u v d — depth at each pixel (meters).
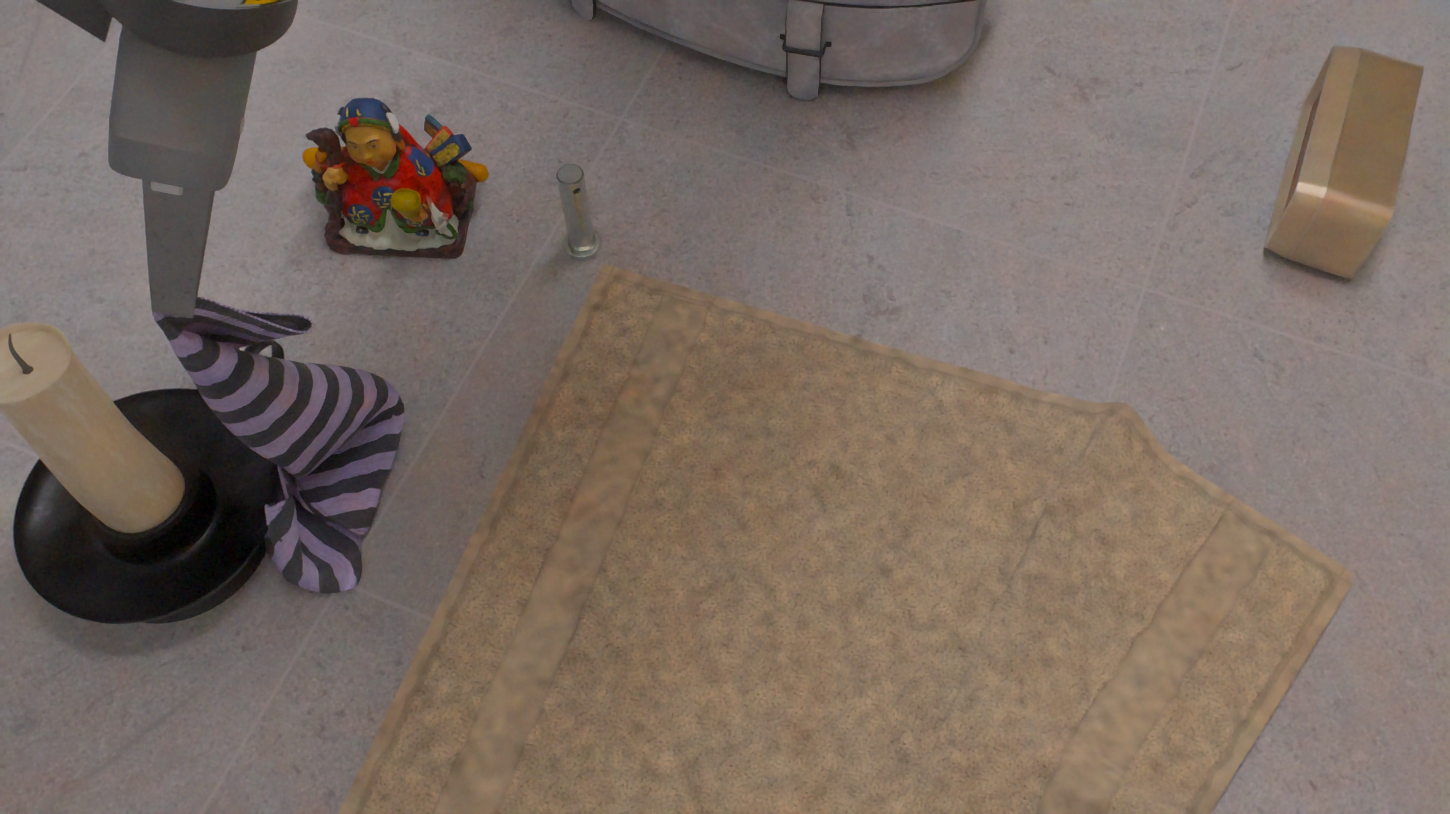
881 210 0.838
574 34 0.914
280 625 0.698
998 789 0.644
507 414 0.763
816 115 0.877
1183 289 0.808
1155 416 0.764
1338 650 0.693
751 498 0.732
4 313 0.796
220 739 0.668
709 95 0.886
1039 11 0.926
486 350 0.784
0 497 0.735
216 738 0.668
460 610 0.698
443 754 0.660
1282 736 0.671
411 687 0.677
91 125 0.871
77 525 0.695
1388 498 0.738
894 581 0.707
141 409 0.722
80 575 0.679
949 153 0.861
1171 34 0.916
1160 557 0.715
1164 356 0.784
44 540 0.686
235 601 0.705
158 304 0.565
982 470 0.737
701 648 0.688
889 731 0.667
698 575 0.709
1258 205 0.841
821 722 0.669
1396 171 0.770
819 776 0.655
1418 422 0.762
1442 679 0.686
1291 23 0.921
